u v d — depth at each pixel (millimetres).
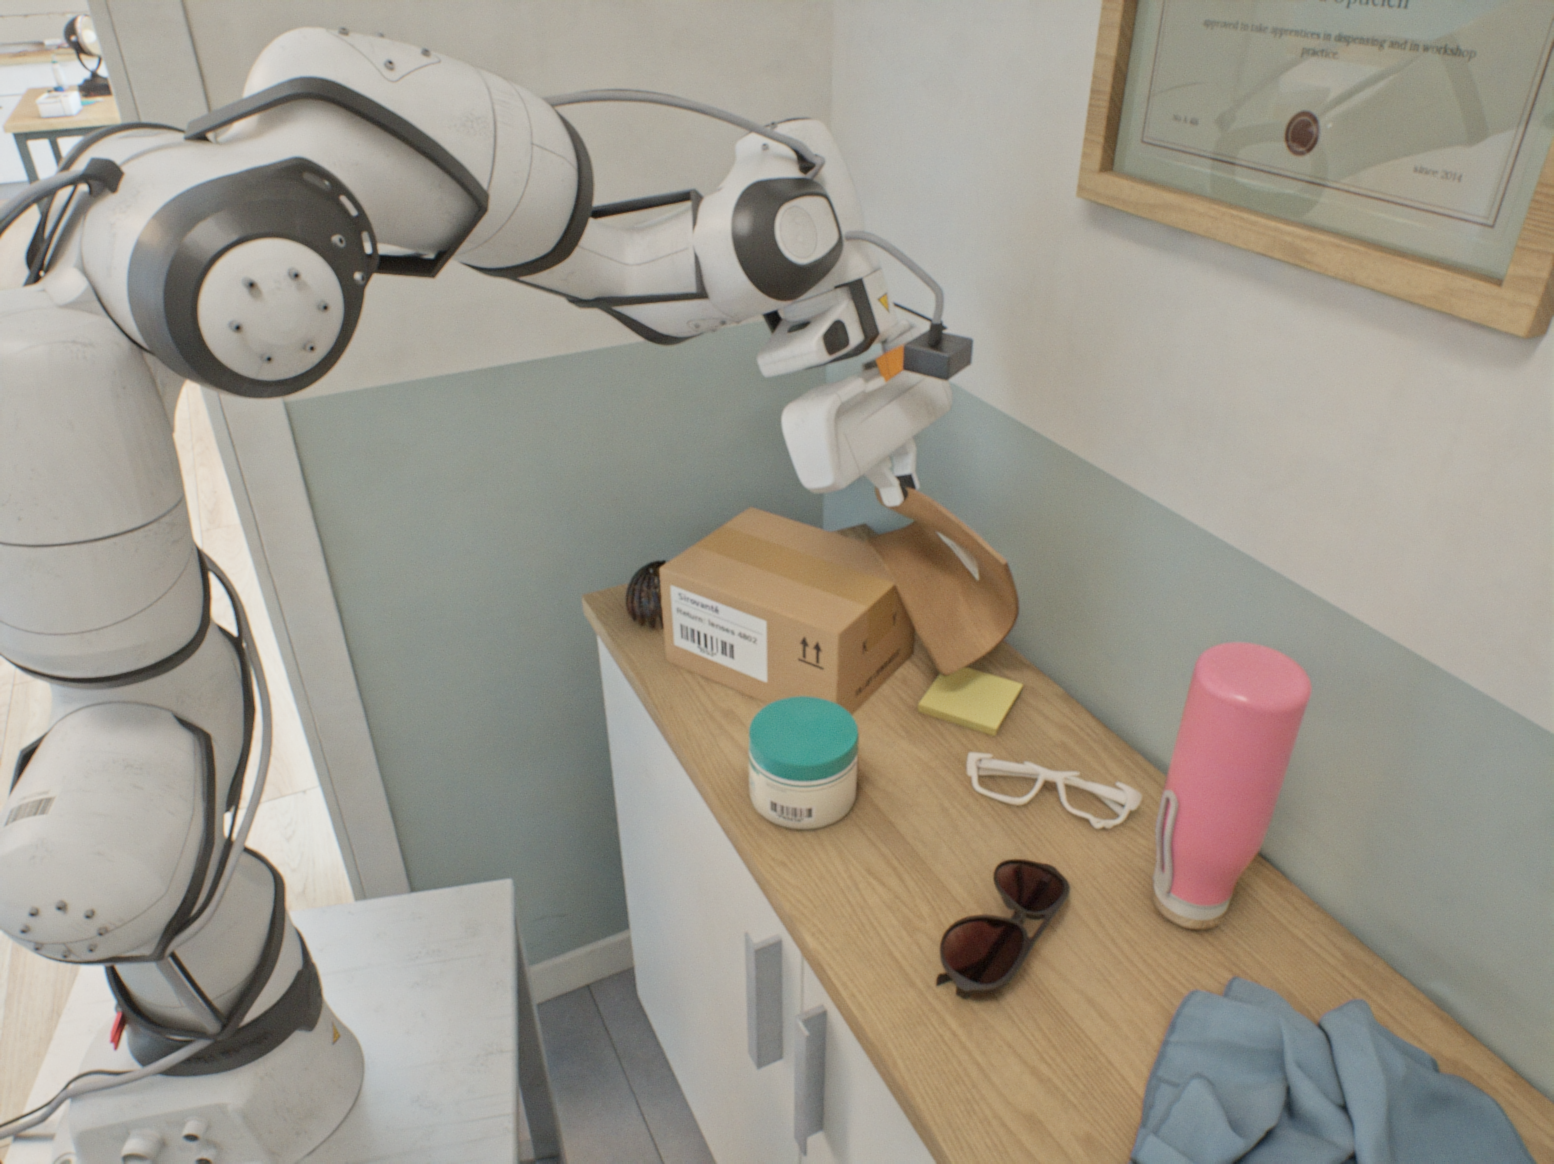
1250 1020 698
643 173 1142
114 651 585
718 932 1070
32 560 545
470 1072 875
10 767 2133
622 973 1712
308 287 514
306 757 2152
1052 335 961
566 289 803
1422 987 771
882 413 923
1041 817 904
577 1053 1592
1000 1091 696
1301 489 763
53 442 523
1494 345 619
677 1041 1389
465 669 1335
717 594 1005
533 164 625
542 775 1468
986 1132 672
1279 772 713
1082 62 850
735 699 1042
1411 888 759
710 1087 1279
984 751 975
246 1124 769
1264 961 779
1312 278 714
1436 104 611
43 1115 818
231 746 703
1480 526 652
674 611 1051
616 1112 1513
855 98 1152
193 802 639
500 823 1475
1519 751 663
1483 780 690
